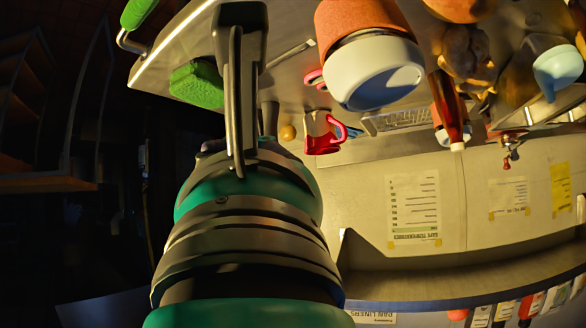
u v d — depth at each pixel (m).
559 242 0.315
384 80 0.147
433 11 0.122
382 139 0.748
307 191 0.089
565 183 0.315
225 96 0.069
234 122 0.055
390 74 0.137
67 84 1.039
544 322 0.263
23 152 1.737
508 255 0.476
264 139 0.149
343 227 0.852
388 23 0.109
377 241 0.776
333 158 0.850
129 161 2.200
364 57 0.117
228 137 0.076
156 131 1.758
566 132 0.289
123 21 0.148
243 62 0.064
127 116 2.036
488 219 0.543
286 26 0.209
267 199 0.061
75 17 0.524
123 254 2.489
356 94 0.171
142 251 1.981
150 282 1.917
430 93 0.393
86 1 0.475
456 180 0.622
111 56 0.990
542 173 0.401
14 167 0.473
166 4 0.779
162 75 0.264
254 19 0.050
